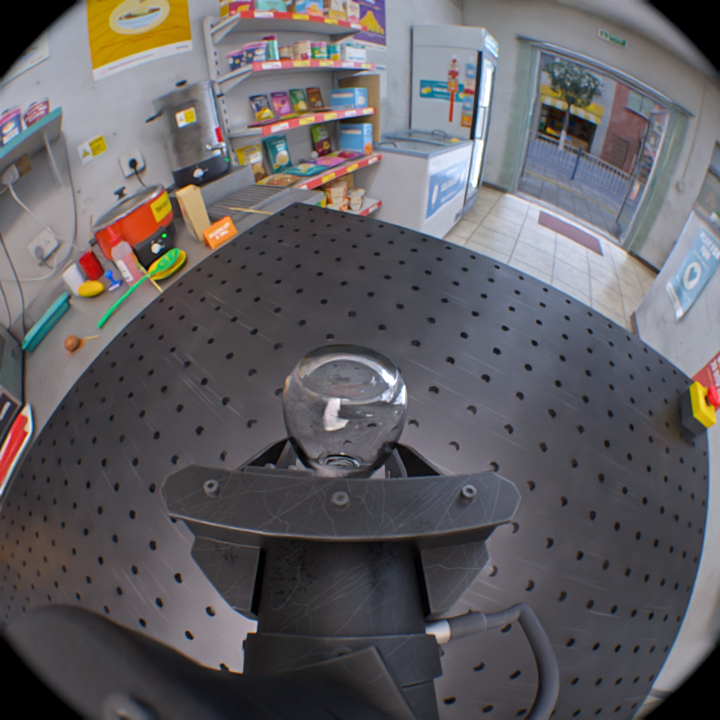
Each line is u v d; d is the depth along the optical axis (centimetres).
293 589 6.0
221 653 14.3
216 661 13.5
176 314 42.8
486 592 18.9
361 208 154.0
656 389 30.2
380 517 6.7
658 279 126.2
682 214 141.8
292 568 6.6
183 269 59.7
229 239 66.4
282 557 7.2
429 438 29.4
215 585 6.4
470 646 15.3
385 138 165.1
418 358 35.7
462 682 12.5
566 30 80.2
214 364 36.0
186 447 28.7
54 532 17.5
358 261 48.5
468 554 8.2
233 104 76.8
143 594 16.8
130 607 15.1
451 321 39.4
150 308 44.5
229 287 46.0
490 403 31.5
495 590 18.9
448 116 167.5
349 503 7.1
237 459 28.2
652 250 206.1
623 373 32.7
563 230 249.0
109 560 18.2
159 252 62.7
